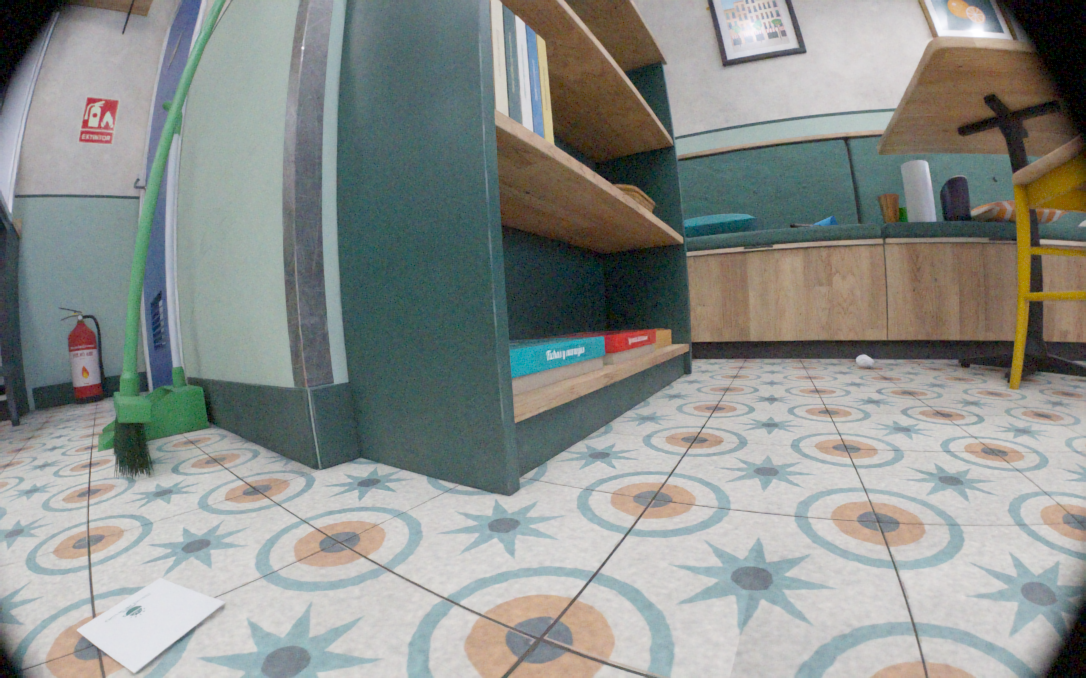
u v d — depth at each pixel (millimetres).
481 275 372
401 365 454
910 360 1062
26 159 977
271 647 176
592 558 272
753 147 1553
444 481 441
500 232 374
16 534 219
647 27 857
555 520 336
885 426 471
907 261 1018
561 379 546
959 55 429
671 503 347
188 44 912
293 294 465
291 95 437
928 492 272
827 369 1020
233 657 163
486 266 367
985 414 434
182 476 448
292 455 521
